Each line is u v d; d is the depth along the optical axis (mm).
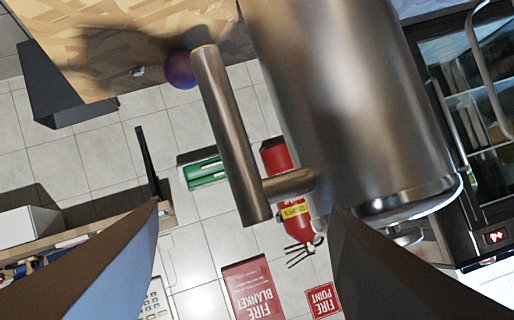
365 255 99
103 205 1999
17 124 2012
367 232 107
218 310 1983
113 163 2033
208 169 1835
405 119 286
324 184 297
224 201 2063
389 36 298
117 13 334
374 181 280
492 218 1366
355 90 286
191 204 2043
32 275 79
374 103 284
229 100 292
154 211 117
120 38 373
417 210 278
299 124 305
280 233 2068
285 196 295
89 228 1545
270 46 314
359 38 290
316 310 2026
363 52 289
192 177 1823
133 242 98
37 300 72
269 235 2061
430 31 1437
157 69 461
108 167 2028
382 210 277
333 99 289
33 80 1748
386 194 278
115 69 428
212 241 2028
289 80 306
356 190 284
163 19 365
